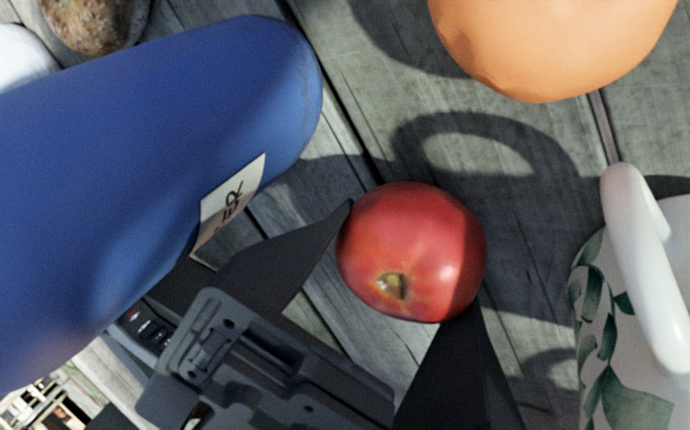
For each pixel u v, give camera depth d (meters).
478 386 0.132
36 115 0.084
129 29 0.196
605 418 0.100
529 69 0.100
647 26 0.087
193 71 0.118
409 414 0.157
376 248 0.150
